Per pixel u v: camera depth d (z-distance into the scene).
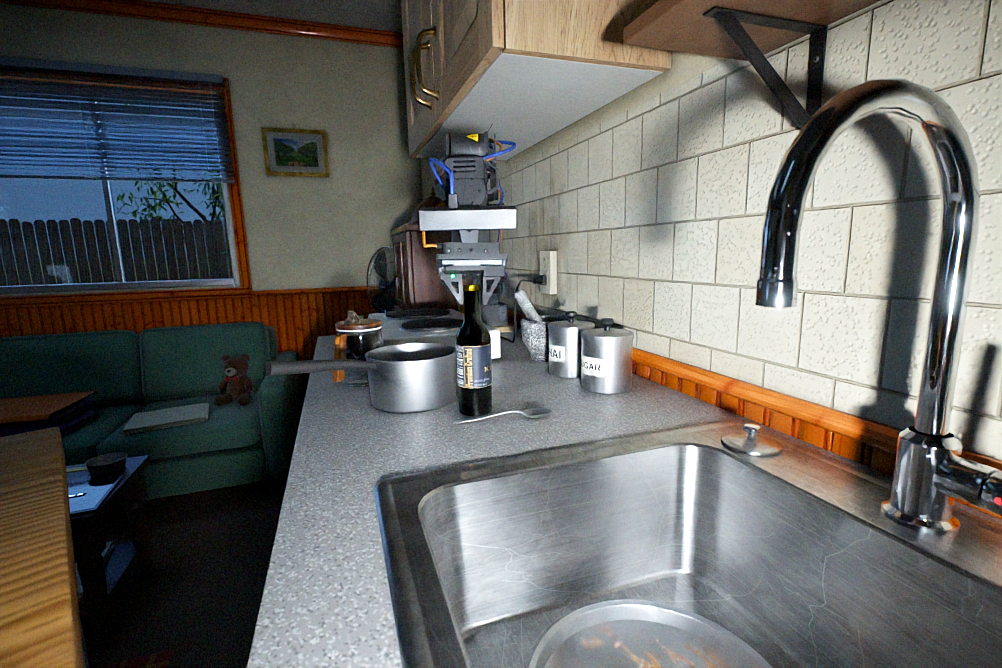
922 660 0.385
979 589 0.350
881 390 0.519
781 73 0.603
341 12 2.553
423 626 0.318
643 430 0.658
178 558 1.869
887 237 0.502
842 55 0.531
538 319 1.100
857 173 0.525
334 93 2.780
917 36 0.463
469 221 0.603
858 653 0.432
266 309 2.841
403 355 0.872
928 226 0.467
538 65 0.763
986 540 0.395
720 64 0.693
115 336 2.407
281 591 0.358
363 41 2.781
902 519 0.418
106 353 2.378
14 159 2.342
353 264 2.961
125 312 2.613
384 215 2.976
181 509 2.234
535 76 0.810
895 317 0.501
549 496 0.554
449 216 0.599
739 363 0.703
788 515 0.498
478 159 0.647
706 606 0.562
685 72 0.762
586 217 1.093
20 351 2.270
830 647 0.457
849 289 0.543
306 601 0.347
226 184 2.674
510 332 1.478
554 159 1.224
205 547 1.936
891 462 0.516
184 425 2.102
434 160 0.623
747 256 0.674
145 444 1.990
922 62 0.461
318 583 0.365
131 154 2.484
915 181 0.474
